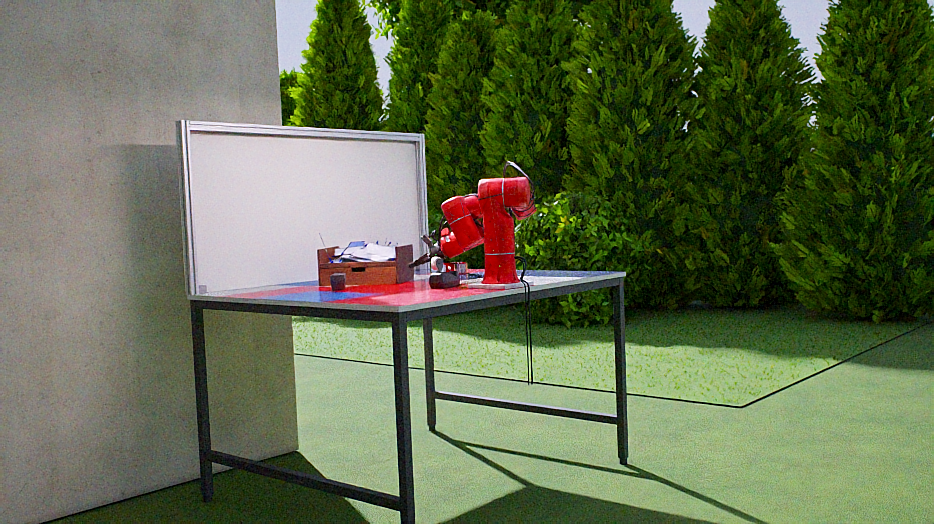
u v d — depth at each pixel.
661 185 9.737
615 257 8.993
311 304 3.349
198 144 3.931
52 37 3.731
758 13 9.715
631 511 3.597
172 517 3.747
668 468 4.158
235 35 4.404
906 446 4.363
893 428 4.707
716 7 9.943
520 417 5.290
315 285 4.122
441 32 12.767
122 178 3.970
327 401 5.967
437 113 12.363
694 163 9.990
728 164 9.731
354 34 13.339
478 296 3.379
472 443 4.744
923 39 8.142
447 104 11.742
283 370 4.645
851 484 3.823
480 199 3.589
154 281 4.091
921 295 8.208
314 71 13.255
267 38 4.548
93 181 3.870
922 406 5.166
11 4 3.606
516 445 4.669
